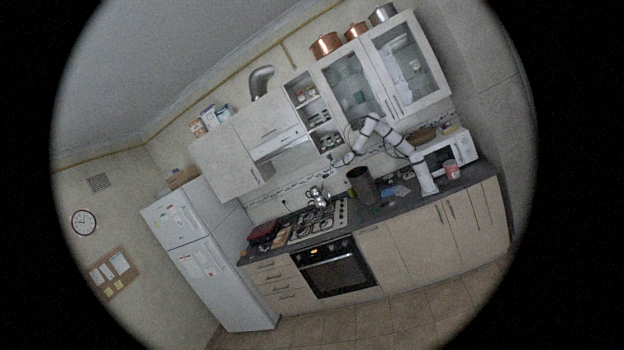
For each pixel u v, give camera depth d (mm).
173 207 1964
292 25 1957
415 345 1304
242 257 2133
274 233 2174
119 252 1919
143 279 2013
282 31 1992
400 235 1623
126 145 2513
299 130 1875
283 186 2413
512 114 1279
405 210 1524
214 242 1988
